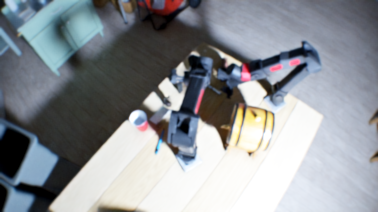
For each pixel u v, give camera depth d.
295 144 1.062
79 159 1.802
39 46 1.786
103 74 2.205
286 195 1.624
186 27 2.470
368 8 2.723
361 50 2.307
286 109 1.153
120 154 1.066
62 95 2.107
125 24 2.536
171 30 2.455
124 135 1.111
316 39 2.375
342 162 1.713
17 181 0.870
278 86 1.025
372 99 1.990
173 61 2.247
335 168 1.694
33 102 2.082
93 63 2.279
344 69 2.172
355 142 1.788
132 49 2.343
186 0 2.706
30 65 2.324
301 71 0.873
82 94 2.104
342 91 2.043
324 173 1.682
